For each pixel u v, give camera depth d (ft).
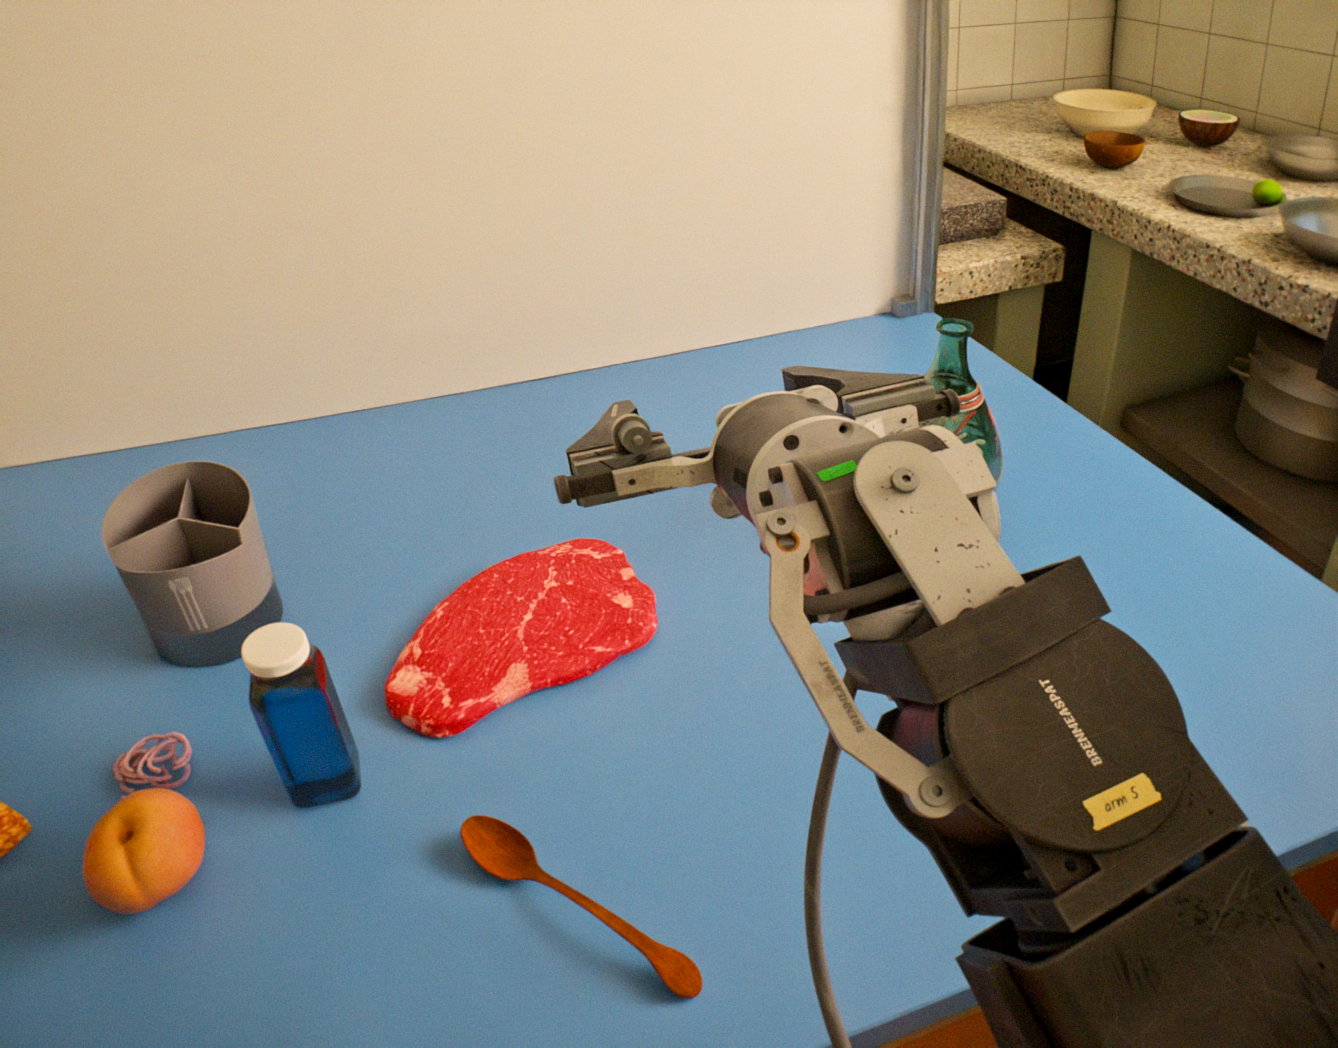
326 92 3.511
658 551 3.041
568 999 1.680
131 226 3.477
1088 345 5.276
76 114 3.271
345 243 3.747
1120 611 2.575
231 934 1.825
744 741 2.279
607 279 4.131
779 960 1.728
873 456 0.881
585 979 1.716
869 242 4.443
